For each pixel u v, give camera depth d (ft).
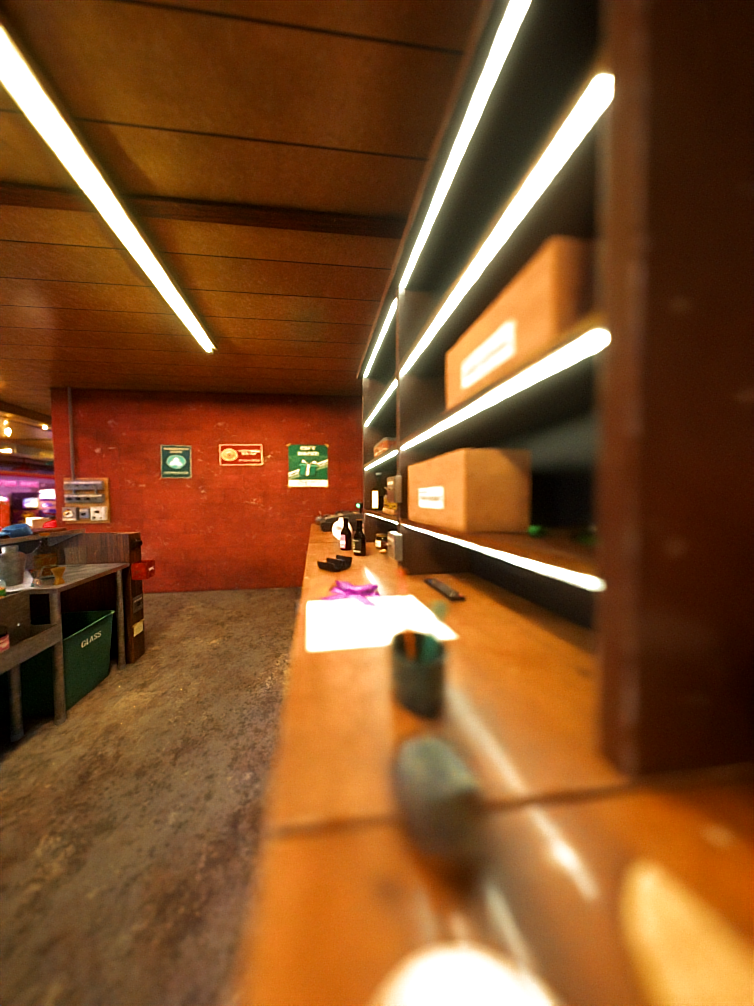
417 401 2.815
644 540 0.758
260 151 2.515
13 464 22.531
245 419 8.346
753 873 0.592
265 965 0.481
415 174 2.705
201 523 8.307
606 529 0.822
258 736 3.252
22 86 1.971
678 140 0.733
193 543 8.301
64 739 3.233
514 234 1.331
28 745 3.158
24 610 3.254
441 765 0.721
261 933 0.516
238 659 4.807
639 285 0.735
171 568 8.259
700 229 0.747
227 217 3.058
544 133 1.613
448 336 2.176
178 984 1.597
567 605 1.807
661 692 0.777
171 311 4.656
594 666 1.311
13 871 2.088
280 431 8.459
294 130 2.373
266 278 3.972
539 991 0.453
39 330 5.148
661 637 0.772
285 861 0.618
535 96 1.463
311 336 5.413
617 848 0.636
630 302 0.750
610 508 0.810
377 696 1.126
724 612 0.790
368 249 3.520
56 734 3.303
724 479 0.778
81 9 1.779
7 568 3.398
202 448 8.248
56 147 2.357
